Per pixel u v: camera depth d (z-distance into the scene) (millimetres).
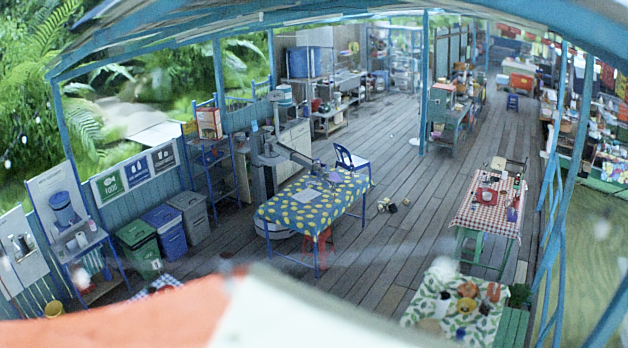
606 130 6238
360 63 10570
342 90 8747
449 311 2408
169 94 10411
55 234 3053
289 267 4077
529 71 13105
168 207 4196
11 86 5320
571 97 8049
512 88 12114
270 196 4615
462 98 7130
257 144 4234
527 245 4074
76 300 3342
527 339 2708
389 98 10397
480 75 9003
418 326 2211
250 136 4265
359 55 10520
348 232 4652
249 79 11946
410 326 2323
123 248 3742
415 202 5240
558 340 1699
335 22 18254
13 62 5564
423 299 2554
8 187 5609
